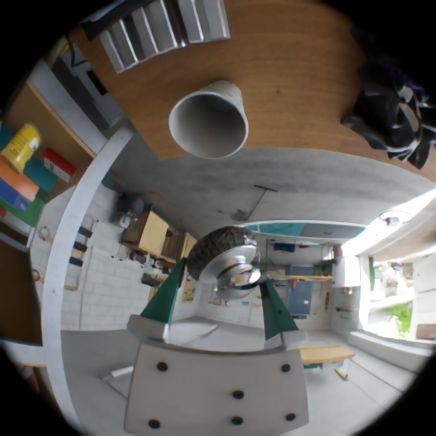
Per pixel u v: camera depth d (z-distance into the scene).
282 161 1.204
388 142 0.093
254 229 2.672
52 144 0.130
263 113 0.182
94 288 1.769
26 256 0.356
